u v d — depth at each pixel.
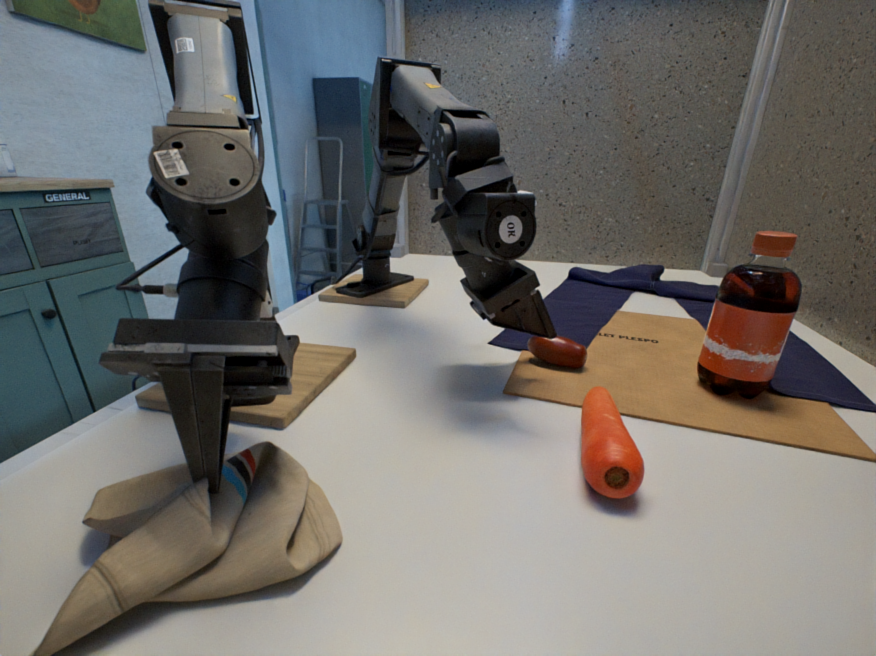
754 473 0.395
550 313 0.804
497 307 0.484
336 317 0.782
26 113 1.690
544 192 1.216
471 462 0.403
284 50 3.311
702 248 1.185
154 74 2.228
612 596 0.278
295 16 3.413
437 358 0.621
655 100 1.078
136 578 0.250
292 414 0.458
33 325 1.363
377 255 0.887
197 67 0.388
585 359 0.579
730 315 0.486
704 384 0.550
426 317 0.791
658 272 1.045
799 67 0.885
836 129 0.753
